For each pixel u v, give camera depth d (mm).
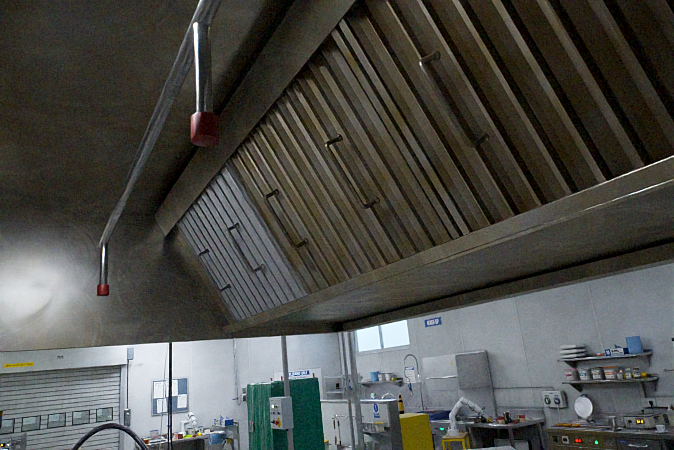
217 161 1157
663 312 5698
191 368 9959
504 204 681
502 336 7657
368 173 846
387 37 673
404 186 776
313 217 991
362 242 916
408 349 9578
